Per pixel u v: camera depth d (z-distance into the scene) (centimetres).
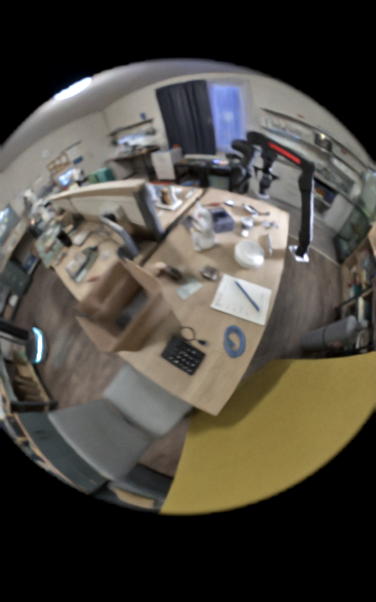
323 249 132.9
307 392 30.2
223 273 57.5
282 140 98.1
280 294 121.0
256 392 61.8
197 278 58.3
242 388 79.7
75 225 96.5
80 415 37.1
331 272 117.3
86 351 123.7
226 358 43.7
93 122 129.3
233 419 46.6
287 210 172.1
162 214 74.3
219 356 44.4
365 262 60.7
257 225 66.9
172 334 50.1
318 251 132.8
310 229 39.8
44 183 152.1
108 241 76.6
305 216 37.9
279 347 100.8
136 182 43.6
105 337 39.3
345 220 97.5
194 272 59.7
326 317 98.9
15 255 162.0
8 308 150.8
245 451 20.4
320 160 79.2
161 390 64.2
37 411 63.2
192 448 33.7
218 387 39.6
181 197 80.1
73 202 77.6
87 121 114.1
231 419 47.5
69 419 29.9
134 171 310.1
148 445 42.5
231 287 53.7
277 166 120.6
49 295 169.0
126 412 58.2
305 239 43.8
